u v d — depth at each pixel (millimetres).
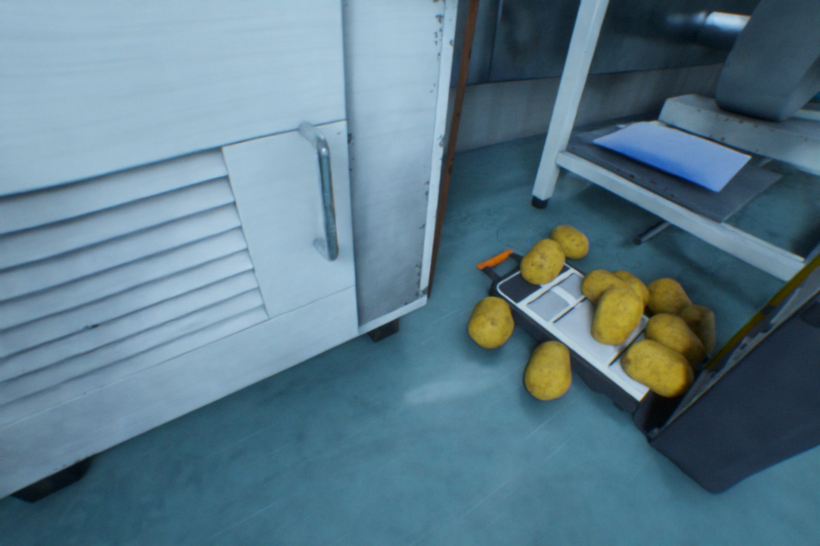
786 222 1025
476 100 1179
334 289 434
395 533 410
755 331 502
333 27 265
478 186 1082
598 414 537
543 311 633
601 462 479
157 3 199
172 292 315
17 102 189
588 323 612
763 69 876
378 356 613
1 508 403
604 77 1501
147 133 235
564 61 957
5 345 256
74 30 186
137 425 373
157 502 415
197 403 409
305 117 296
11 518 395
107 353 311
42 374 287
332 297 440
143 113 227
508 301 659
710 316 577
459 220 936
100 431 349
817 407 314
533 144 1372
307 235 368
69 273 254
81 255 257
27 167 206
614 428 519
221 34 227
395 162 398
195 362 374
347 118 336
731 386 370
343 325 481
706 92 2248
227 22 225
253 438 491
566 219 966
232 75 246
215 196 293
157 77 220
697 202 697
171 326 338
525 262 669
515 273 719
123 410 351
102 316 287
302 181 330
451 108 1142
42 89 192
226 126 264
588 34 707
